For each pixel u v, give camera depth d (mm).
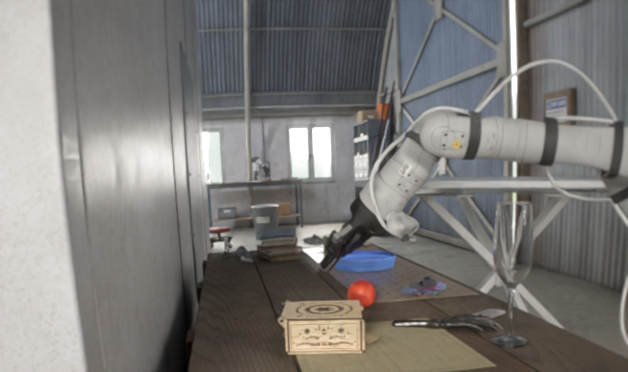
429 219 7274
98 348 490
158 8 1165
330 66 8898
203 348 838
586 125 4026
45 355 439
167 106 1313
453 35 5937
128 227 689
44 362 440
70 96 434
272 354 797
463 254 5807
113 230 592
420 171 842
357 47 8695
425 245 6617
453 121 778
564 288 3983
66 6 420
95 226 507
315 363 746
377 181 876
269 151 9839
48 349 438
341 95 9252
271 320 985
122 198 656
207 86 8818
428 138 795
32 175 406
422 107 7142
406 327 897
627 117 3531
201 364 765
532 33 4575
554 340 791
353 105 9385
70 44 434
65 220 419
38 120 397
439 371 692
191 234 2014
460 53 5796
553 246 4656
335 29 8322
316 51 8660
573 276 4399
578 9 3893
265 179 9942
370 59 8903
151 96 994
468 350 766
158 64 1136
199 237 2469
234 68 8685
